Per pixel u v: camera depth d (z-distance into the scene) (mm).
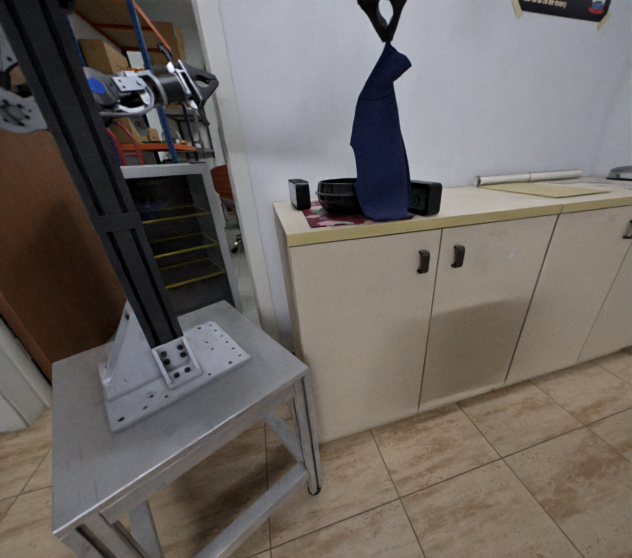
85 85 370
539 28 953
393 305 705
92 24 2195
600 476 802
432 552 664
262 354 626
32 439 973
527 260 780
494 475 815
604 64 1084
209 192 1344
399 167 597
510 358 969
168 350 546
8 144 1076
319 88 838
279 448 912
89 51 1968
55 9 334
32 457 913
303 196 742
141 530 610
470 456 867
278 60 780
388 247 626
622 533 684
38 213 1164
